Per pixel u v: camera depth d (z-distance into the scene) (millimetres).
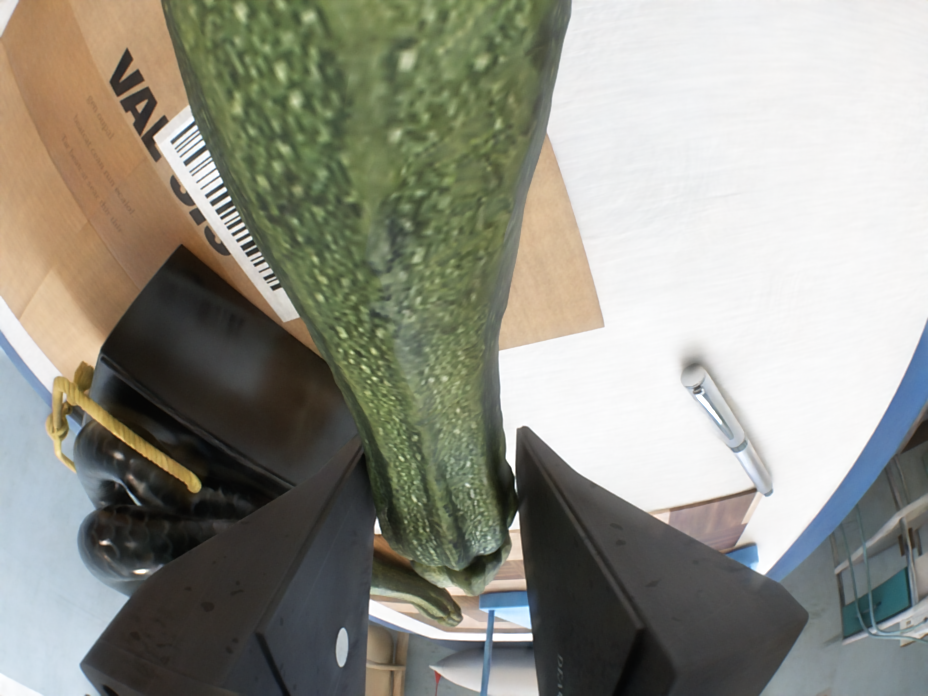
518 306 127
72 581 762
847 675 682
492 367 68
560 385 155
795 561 365
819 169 86
